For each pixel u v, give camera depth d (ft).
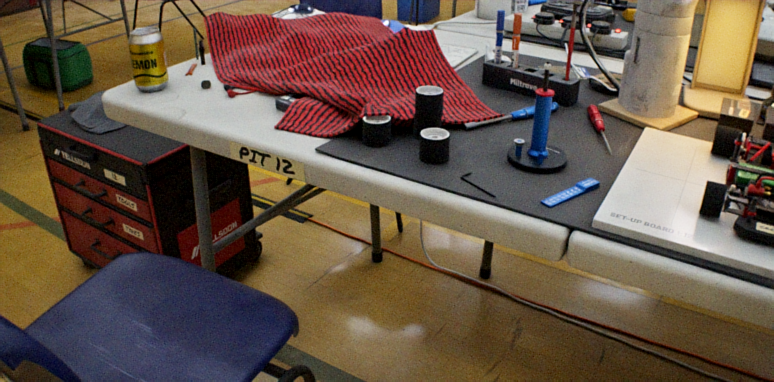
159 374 2.890
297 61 4.080
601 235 2.263
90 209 5.388
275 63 4.033
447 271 6.077
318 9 6.786
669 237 2.171
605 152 2.907
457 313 5.545
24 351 1.727
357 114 3.187
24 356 1.728
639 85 3.187
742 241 2.140
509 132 3.106
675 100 3.198
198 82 3.841
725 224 2.247
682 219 2.282
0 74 12.094
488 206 2.476
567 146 2.963
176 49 13.311
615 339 5.195
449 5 17.198
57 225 6.776
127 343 3.077
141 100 3.566
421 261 6.267
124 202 4.985
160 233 4.894
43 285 5.774
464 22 5.100
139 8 17.485
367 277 6.024
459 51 4.360
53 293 5.668
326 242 6.565
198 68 4.105
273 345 3.024
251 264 6.193
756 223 2.148
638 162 2.724
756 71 4.051
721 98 3.458
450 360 5.011
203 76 3.948
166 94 3.651
